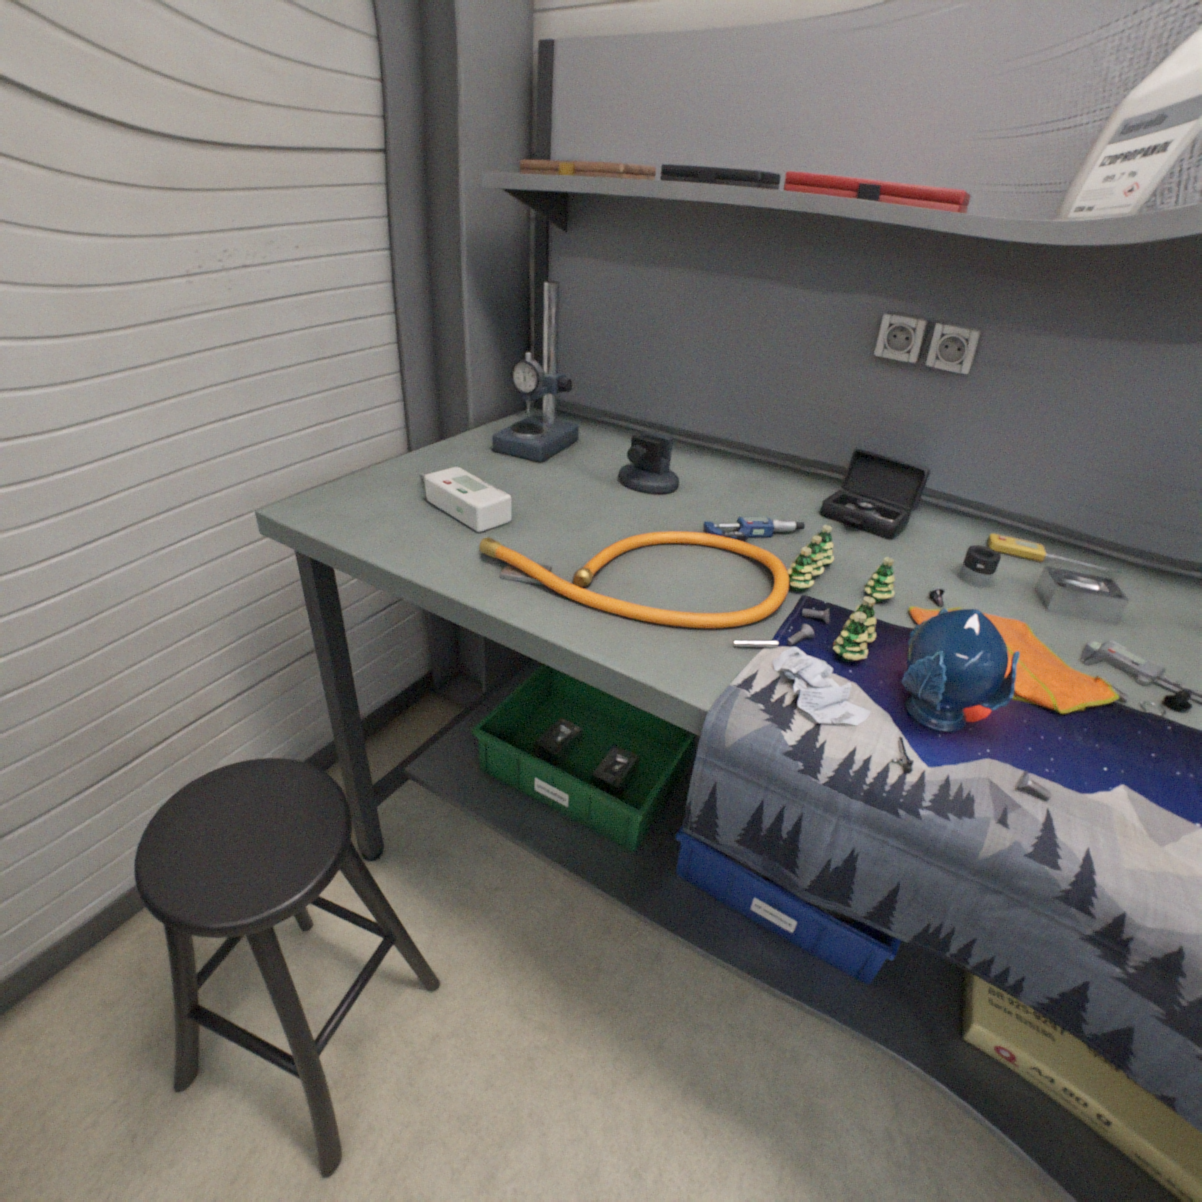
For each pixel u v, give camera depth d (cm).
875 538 102.1
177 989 94.2
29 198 84.3
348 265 126.5
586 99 114.8
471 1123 102.8
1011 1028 97.1
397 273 134.5
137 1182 100.2
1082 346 91.1
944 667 60.3
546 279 134.9
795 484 119.0
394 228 129.9
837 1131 104.4
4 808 103.4
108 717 113.0
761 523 99.7
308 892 80.2
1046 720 67.5
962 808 57.1
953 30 85.7
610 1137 102.1
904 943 113.6
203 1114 103.8
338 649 116.1
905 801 58.4
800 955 111.9
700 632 78.6
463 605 81.9
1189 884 51.6
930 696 61.5
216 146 98.6
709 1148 101.5
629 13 108.2
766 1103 107.0
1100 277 87.0
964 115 88.5
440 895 139.3
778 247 109.1
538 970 126.7
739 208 109.7
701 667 73.0
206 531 119.9
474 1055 112.1
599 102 113.8
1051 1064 94.5
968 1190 102.5
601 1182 97.6
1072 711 68.2
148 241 94.6
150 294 97.3
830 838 62.1
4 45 82.6
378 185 125.7
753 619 79.6
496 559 91.1
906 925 61.7
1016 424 100.6
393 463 118.4
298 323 121.8
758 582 89.2
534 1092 107.3
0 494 89.5
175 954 90.2
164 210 94.9
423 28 117.7
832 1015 102.6
